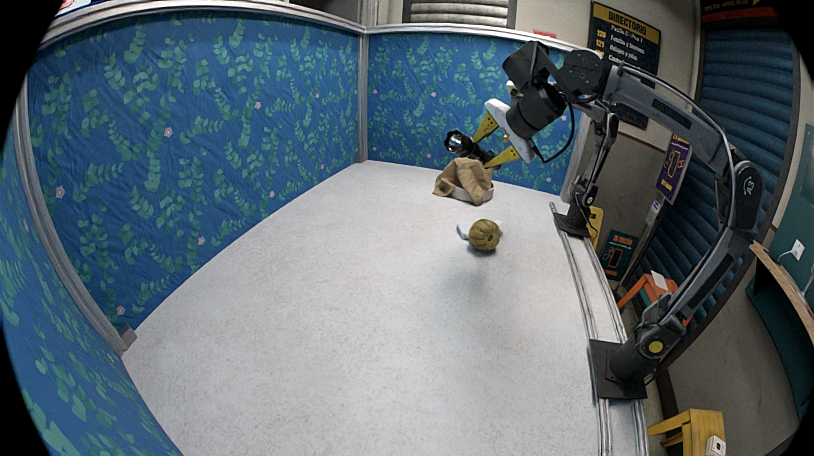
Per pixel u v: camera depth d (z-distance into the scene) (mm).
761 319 282
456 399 361
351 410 332
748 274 417
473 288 584
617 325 460
